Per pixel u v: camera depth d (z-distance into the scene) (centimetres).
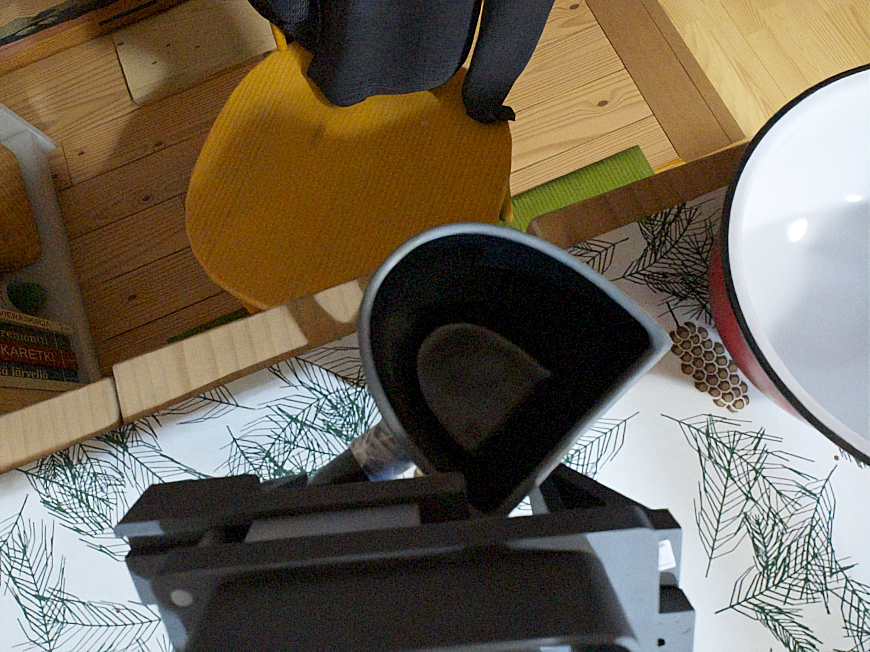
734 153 25.0
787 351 22.5
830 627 20.2
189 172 113.1
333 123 61.1
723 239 16.7
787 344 22.5
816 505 21.2
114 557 23.0
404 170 58.8
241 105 62.9
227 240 58.7
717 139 104.6
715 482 21.7
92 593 22.8
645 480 22.0
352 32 52.2
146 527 11.6
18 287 94.9
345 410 23.7
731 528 21.3
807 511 21.2
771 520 21.2
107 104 118.9
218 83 117.6
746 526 21.2
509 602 8.6
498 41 49.9
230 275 57.6
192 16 119.9
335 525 10.9
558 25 113.6
